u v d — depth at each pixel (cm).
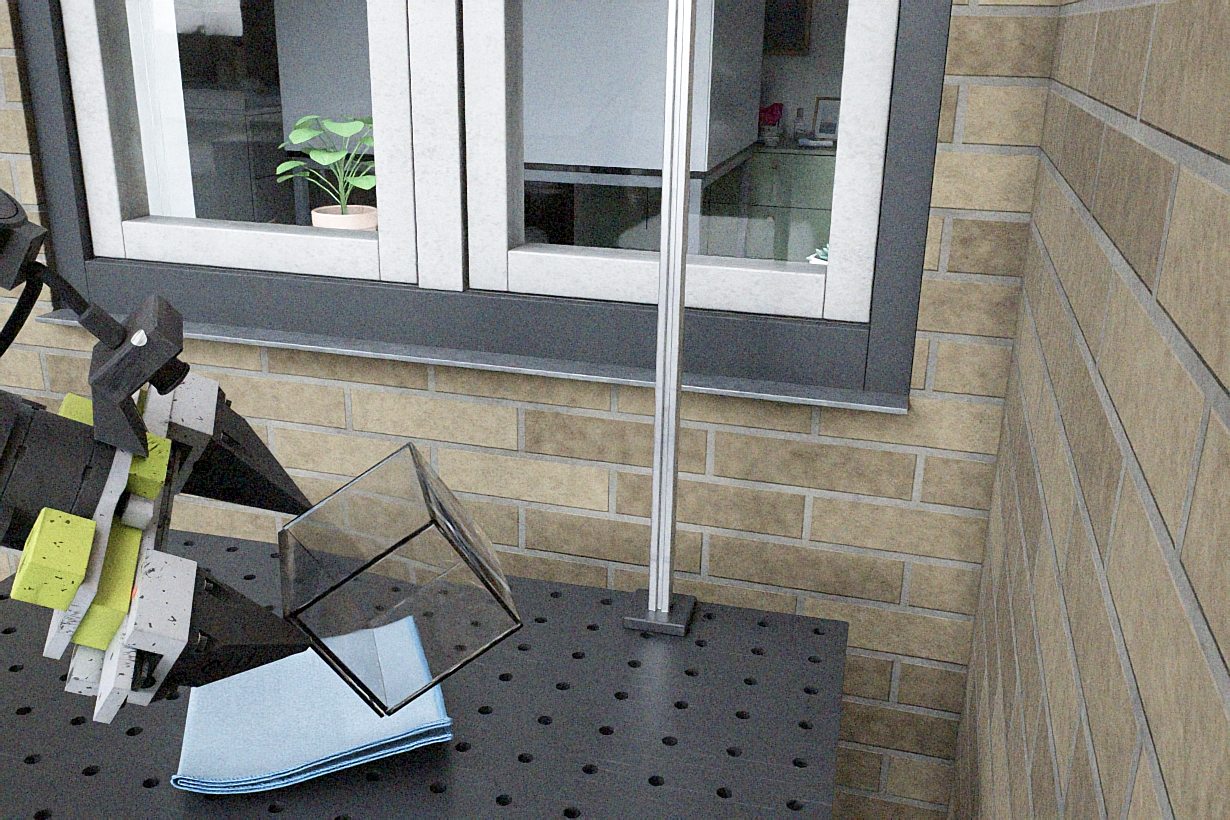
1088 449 60.9
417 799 79.8
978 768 102.9
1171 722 37.5
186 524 157.4
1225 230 37.6
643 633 102.5
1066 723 58.1
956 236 115.7
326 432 145.7
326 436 145.9
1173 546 39.9
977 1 108.4
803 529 130.7
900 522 127.0
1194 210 42.4
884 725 135.6
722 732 88.1
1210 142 41.0
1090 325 65.1
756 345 127.0
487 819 77.9
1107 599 50.9
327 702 89.7
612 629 102.8
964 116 111.9
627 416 132.7
